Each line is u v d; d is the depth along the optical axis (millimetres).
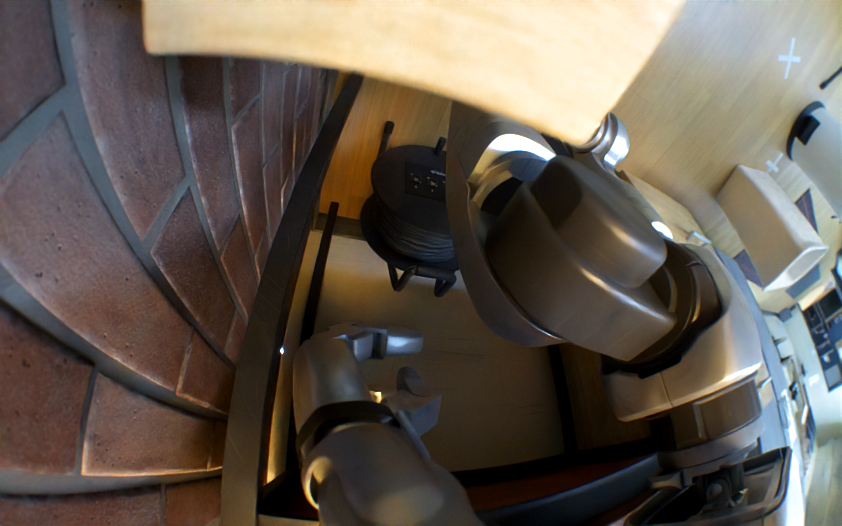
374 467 92
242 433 179
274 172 414
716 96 605
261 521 145
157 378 149
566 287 131
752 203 752
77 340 74
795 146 616
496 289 163
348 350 174
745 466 110
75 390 65
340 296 892
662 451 132
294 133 473
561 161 141
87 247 81
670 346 136
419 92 703
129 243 119
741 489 81
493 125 227
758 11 315
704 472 102
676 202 932
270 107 312
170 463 145
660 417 143
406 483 85
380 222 718
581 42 50
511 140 216
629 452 547
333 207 986
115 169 92
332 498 78
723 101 611
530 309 146
